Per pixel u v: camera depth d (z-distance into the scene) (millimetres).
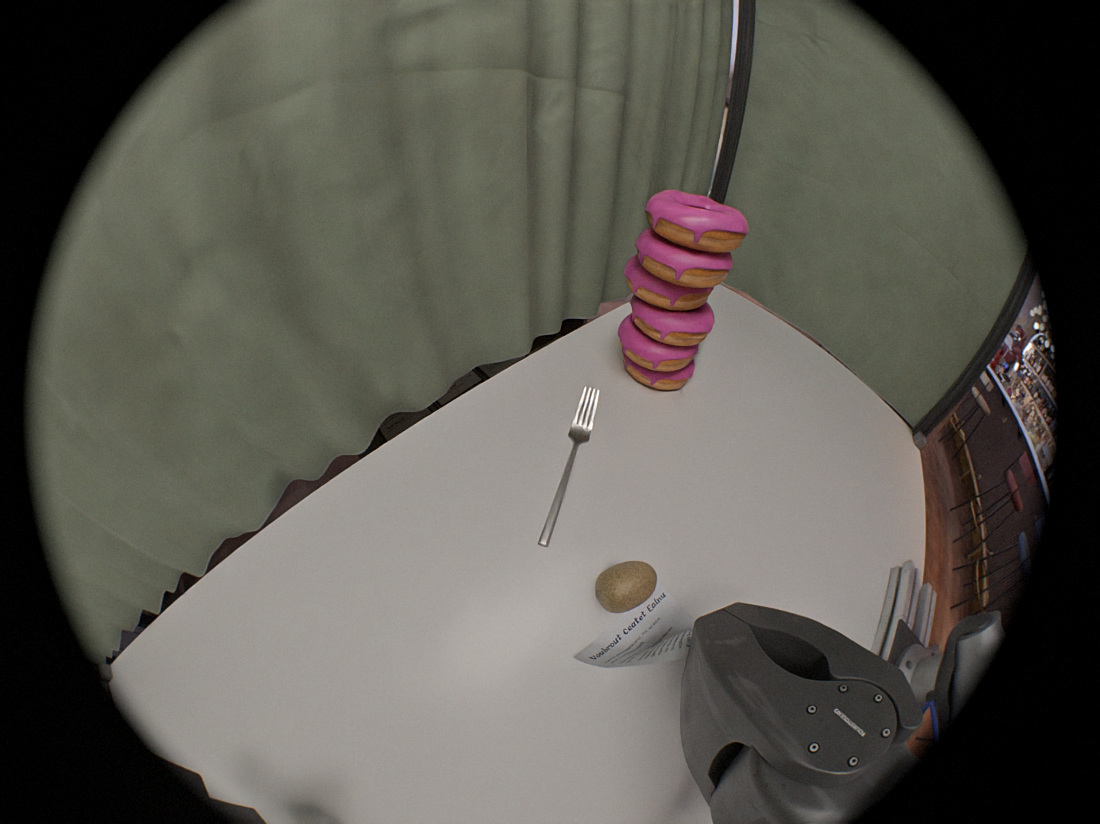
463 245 263
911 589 120
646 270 275
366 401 293
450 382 365
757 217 458
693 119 320
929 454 1115
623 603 179
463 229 250
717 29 150
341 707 132
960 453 1014
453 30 94
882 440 312
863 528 223
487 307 327
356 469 287
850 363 433
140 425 87
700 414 345
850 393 387
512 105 168
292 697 122
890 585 157
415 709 146
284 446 223
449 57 115
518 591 220
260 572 196
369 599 203
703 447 313
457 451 307
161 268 68
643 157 313
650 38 156
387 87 110
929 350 244
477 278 296
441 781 101
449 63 120
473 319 336
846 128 170
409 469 291
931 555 618
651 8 113
